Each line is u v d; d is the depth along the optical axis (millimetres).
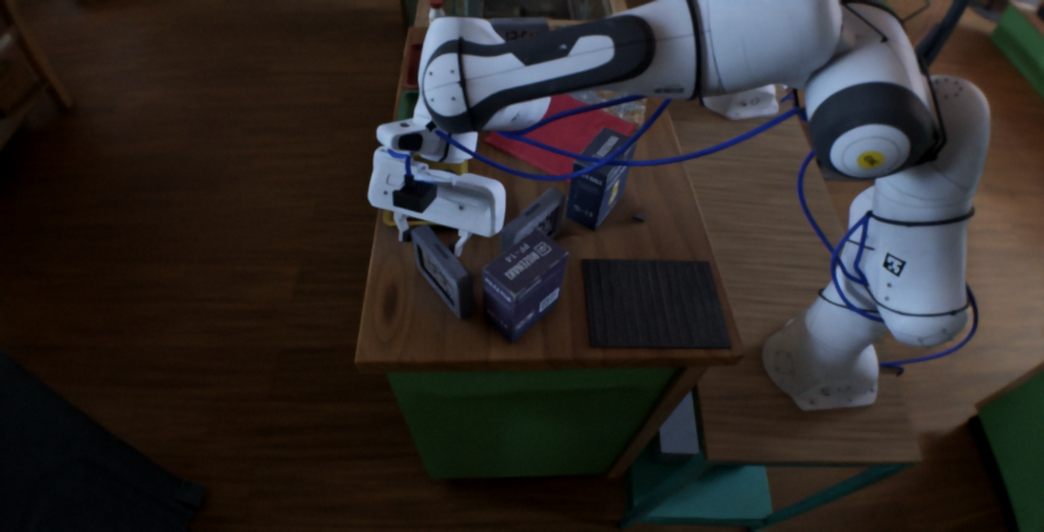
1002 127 2716
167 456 1518
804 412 905
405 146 665
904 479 1551
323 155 2313
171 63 2724
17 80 2168
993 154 2556
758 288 1060
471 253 873
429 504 1484
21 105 2204
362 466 1539
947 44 3243
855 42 461
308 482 1503
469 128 566
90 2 3179
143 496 1187
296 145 2347
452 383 901
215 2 3127
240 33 2904
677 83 502
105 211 2084
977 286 2020
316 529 1427
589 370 878
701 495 1382
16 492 812
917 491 1528
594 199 854
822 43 439
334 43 2848
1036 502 1321
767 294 1052
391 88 2615
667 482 1054
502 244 797
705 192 1216
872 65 440
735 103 1367
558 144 1038
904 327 626
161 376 1670
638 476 1409
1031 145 2642
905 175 526
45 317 1773
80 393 1614
